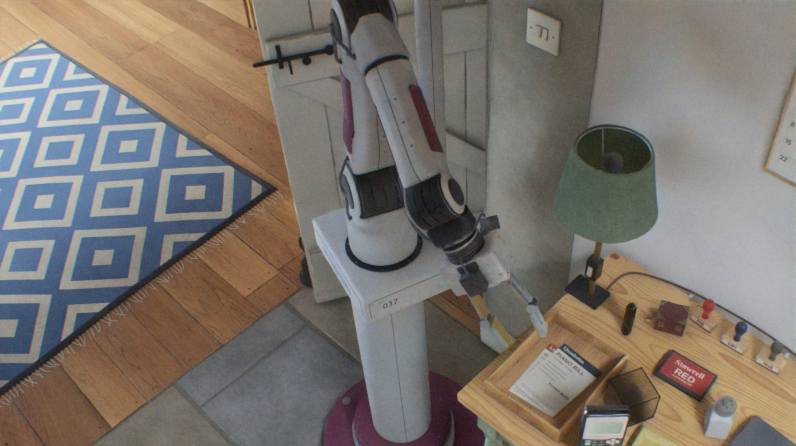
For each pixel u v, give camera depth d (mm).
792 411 1596
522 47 1760
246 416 2502
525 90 1836
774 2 1265
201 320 2764
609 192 1474
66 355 2680
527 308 1297
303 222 2492
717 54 1410
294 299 2813
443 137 1704
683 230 1732
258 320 2761
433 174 1200
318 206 2462
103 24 4152
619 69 1600
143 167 3315
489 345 2642
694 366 1663
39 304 2831
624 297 1813
